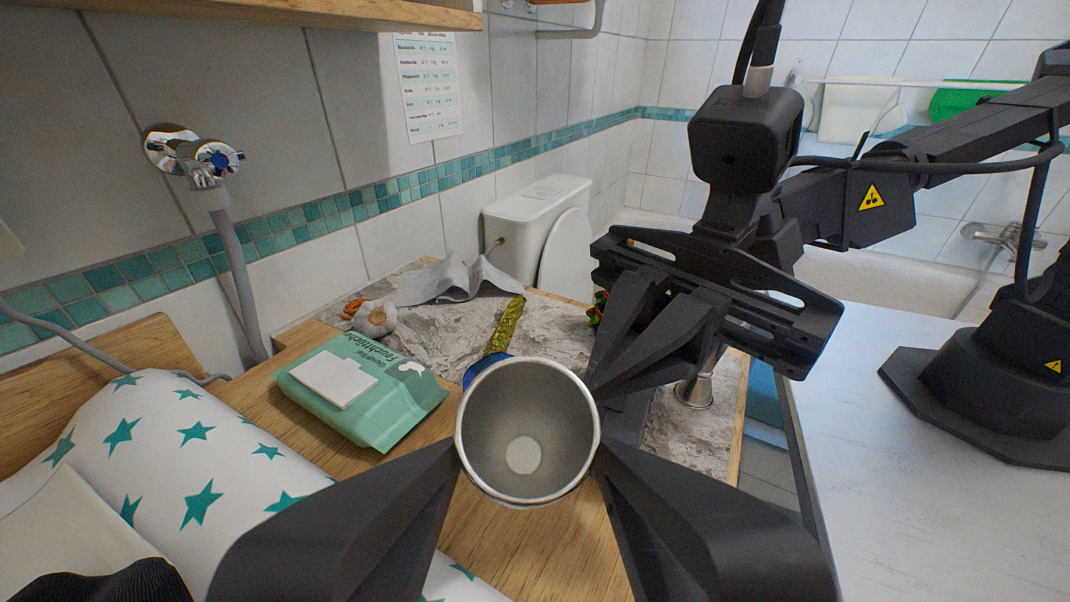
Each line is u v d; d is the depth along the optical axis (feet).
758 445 4.744
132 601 0.734
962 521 1.224
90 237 1.175
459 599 0.726
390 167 2.085
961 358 1.555
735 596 0.194
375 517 0.234
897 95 3.821
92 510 0.929
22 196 1.042
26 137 1.021
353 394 1.244
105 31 1.088
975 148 0.860
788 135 0.617
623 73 4.811
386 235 2.193
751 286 0.880
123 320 1.296
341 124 1.774
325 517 0.231
